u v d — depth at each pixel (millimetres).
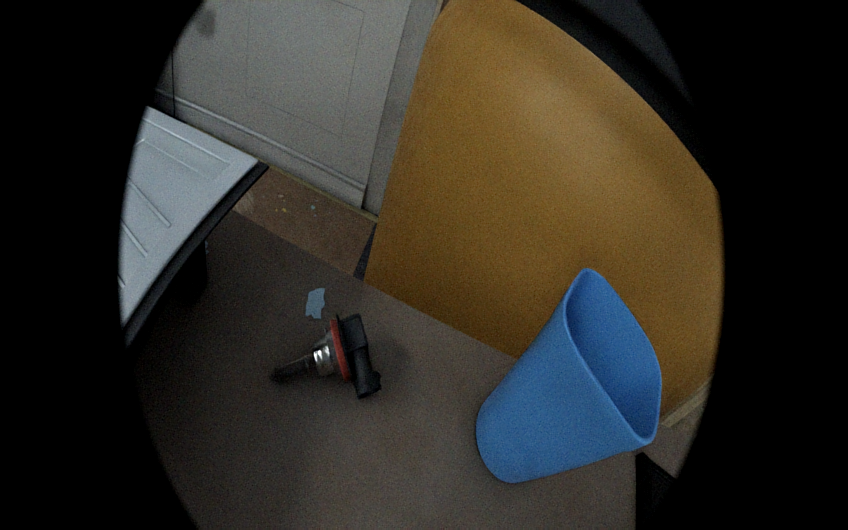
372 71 1092
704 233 212
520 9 276
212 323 143
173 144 120
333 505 120
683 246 225
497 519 142
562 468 114
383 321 192
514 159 307
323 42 1048
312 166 1391
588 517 157
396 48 1023
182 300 141
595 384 88
